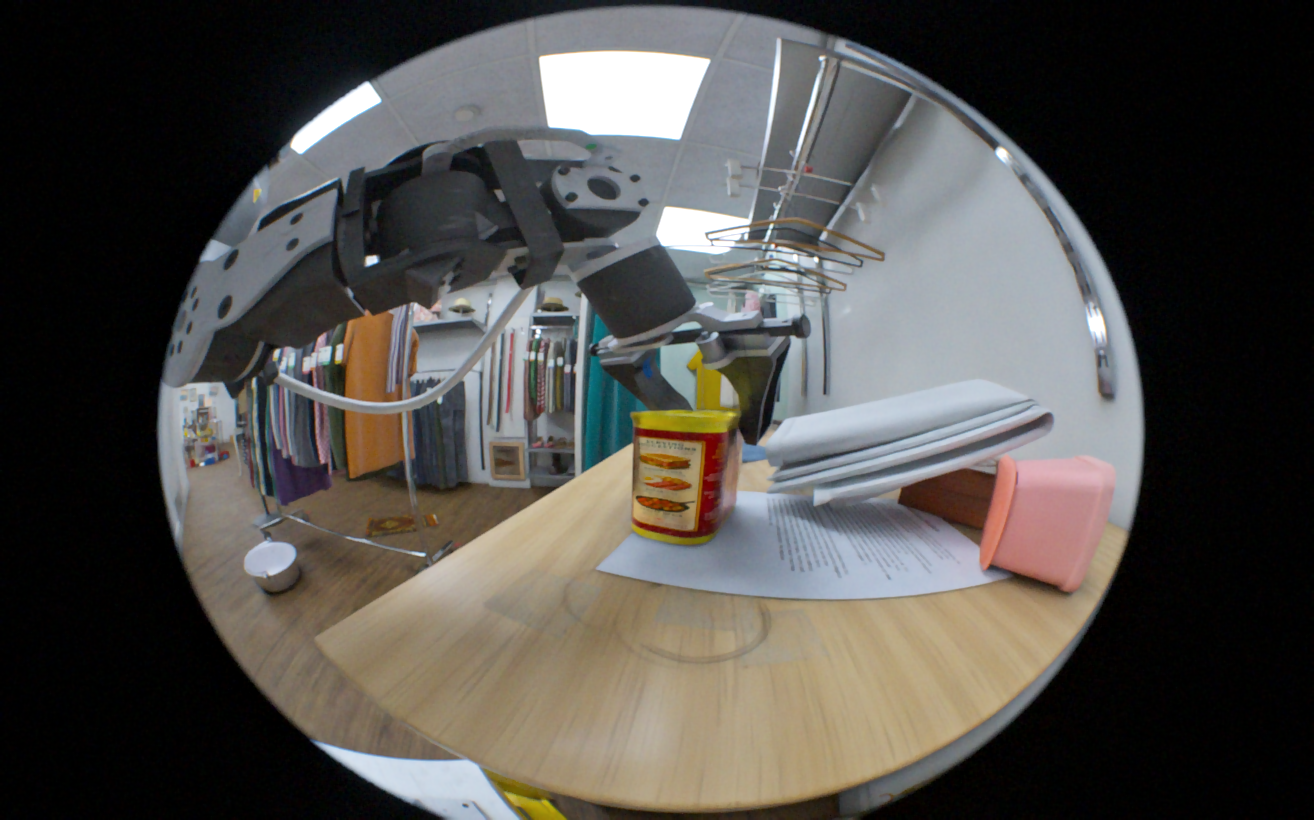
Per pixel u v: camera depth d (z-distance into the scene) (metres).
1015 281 0.151
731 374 0.158
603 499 0.245
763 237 0.950
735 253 1.990
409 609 0.077
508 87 0.289
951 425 0.142
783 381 1.638
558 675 0.063
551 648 0.076
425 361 2.469
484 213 0.087
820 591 0.107
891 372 0.586
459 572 0.114
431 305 0.106
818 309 1.037
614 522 0.197
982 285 0.230
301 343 0.073
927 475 0.136
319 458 0.717
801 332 0.116
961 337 0.324
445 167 0.060
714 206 1.359
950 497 0.159
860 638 0.071
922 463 0.150
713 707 0.052
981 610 0.054
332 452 0.721
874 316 0.632
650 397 0.238
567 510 0.215
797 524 0.189
